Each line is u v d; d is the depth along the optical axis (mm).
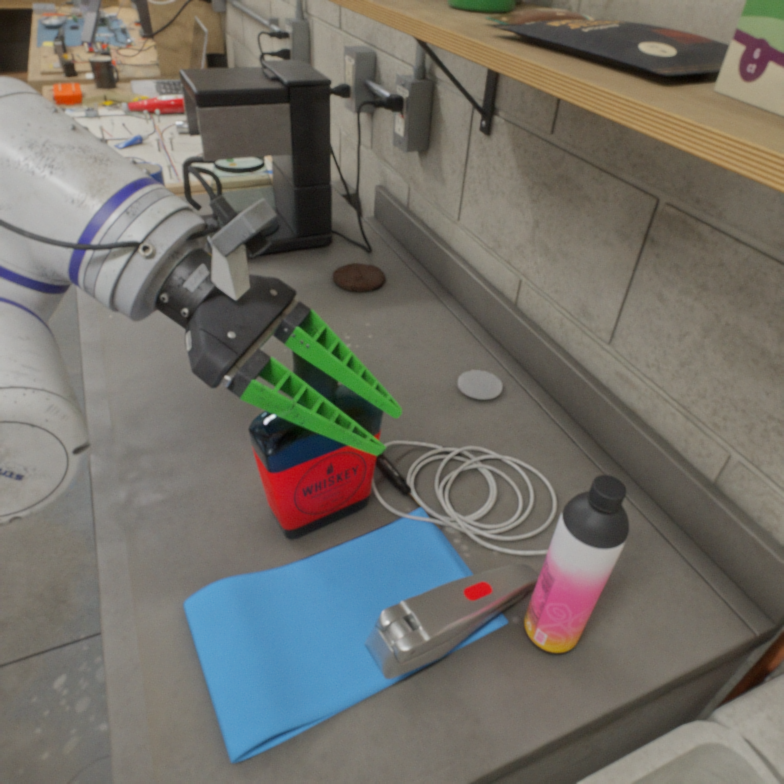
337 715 521
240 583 593
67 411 354
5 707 1351
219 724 500
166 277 436
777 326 562
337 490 649
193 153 1682
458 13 653
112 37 2982
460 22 601
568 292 826
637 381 743
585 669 565
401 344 967
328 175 1129
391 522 683
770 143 319
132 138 1695
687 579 649
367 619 589
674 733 563
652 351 710
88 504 1806
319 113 1054
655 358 708
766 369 582
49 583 1596
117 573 616
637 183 681
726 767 569
